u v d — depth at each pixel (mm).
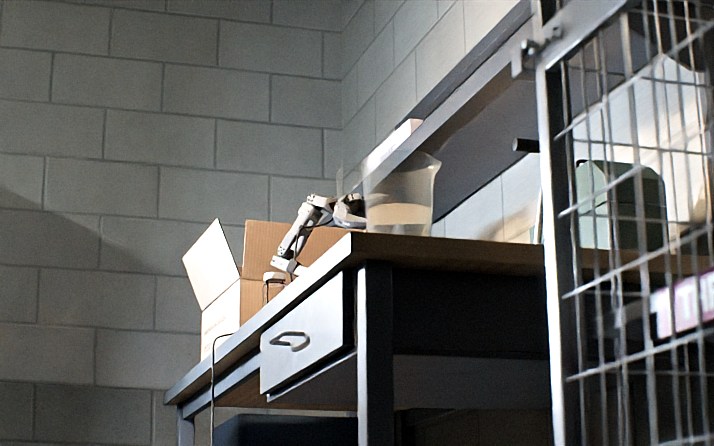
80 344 4214
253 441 3686
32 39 4450
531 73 1582
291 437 3725
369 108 4419
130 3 4605
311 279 2102
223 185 4527
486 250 1973
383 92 4278
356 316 1959
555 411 1448
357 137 4533
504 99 2747
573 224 1460
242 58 4684
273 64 4717
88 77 4478
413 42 4015
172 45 4612
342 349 1994
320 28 4819
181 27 4642
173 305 4352
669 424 2383
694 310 1270
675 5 2279
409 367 2081
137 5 4611
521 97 2736
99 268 4305
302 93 4721
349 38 4728
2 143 4315
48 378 4149
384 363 1902
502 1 3337
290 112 4685
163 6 4642
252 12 4748
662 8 2267
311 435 3745
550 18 1573
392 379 1900
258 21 4746
